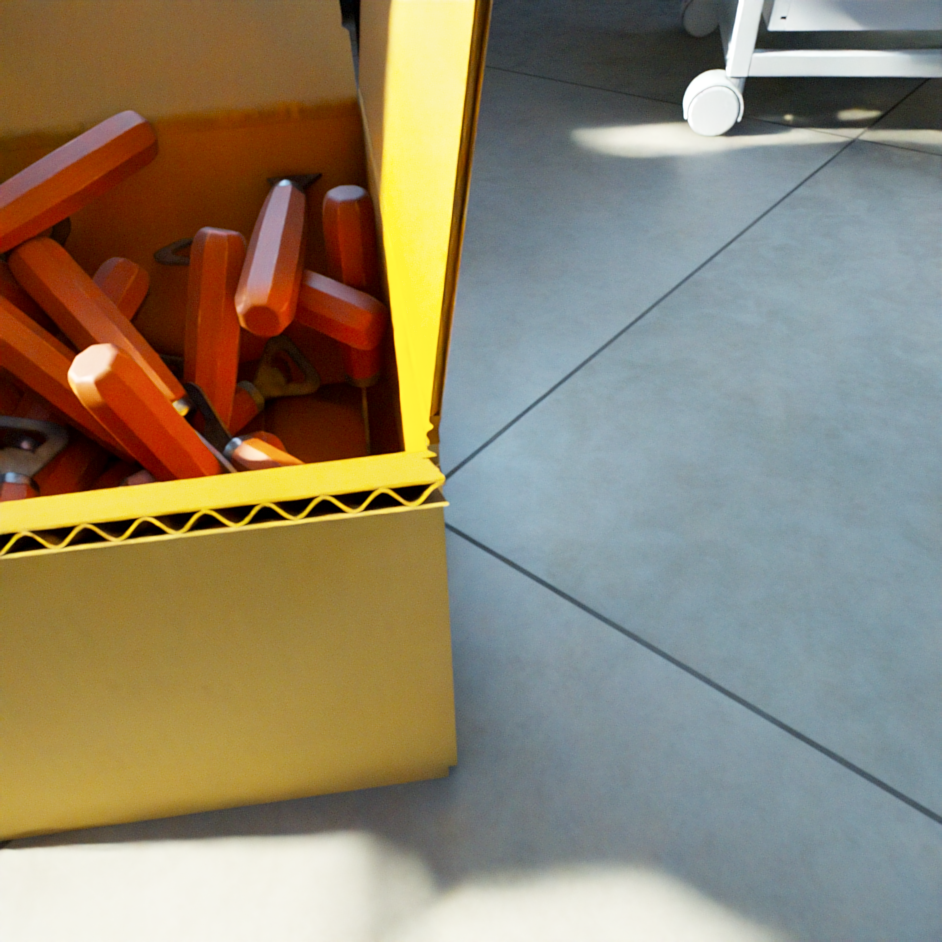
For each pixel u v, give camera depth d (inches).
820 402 17.51
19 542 3.37
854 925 9.97
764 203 24.75
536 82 34.52
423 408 7.50
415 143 7.52
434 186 6.53
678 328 19.96
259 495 3.62
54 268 12.73
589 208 25.21
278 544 7.88
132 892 10.77
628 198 25.58
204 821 11.43
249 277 12.39
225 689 9.45
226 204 15.67
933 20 25.50
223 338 13.48
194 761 10.51
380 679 9.73
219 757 10.52
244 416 15.59
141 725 9.76
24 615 8.13
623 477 16.13
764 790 11.29
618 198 25.62
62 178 12.75
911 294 20.48
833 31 37.42
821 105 30.56
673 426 17.21
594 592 14.04
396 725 10.52
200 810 11.49
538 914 10.28
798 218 23.89
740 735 11.91
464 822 11.20
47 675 8.85
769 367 18.55
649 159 27.75
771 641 13.09
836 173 26.04
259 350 18.05
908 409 17.16
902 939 9.83
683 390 18.11
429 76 6.63
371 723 10.41
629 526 15.14
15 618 8.14
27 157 14.61
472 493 16.05
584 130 30.10
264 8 15.07
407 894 10.55
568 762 11.76
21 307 13.55
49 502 5.73
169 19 14.97
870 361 18.49
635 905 10.29
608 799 11.32
